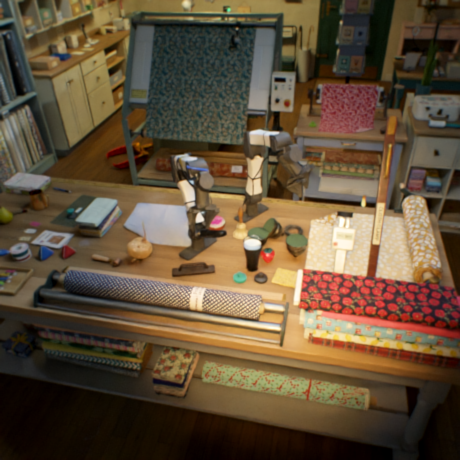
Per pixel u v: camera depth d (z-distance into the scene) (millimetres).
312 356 1542
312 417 1994
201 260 1970
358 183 3693
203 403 2066
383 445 1893
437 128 3093
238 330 1632
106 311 1728
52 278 1835
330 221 2190
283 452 2138
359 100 3422
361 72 4749
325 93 3460
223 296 1605
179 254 1991
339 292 1458
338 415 1999
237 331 1628
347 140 3303
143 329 1665
